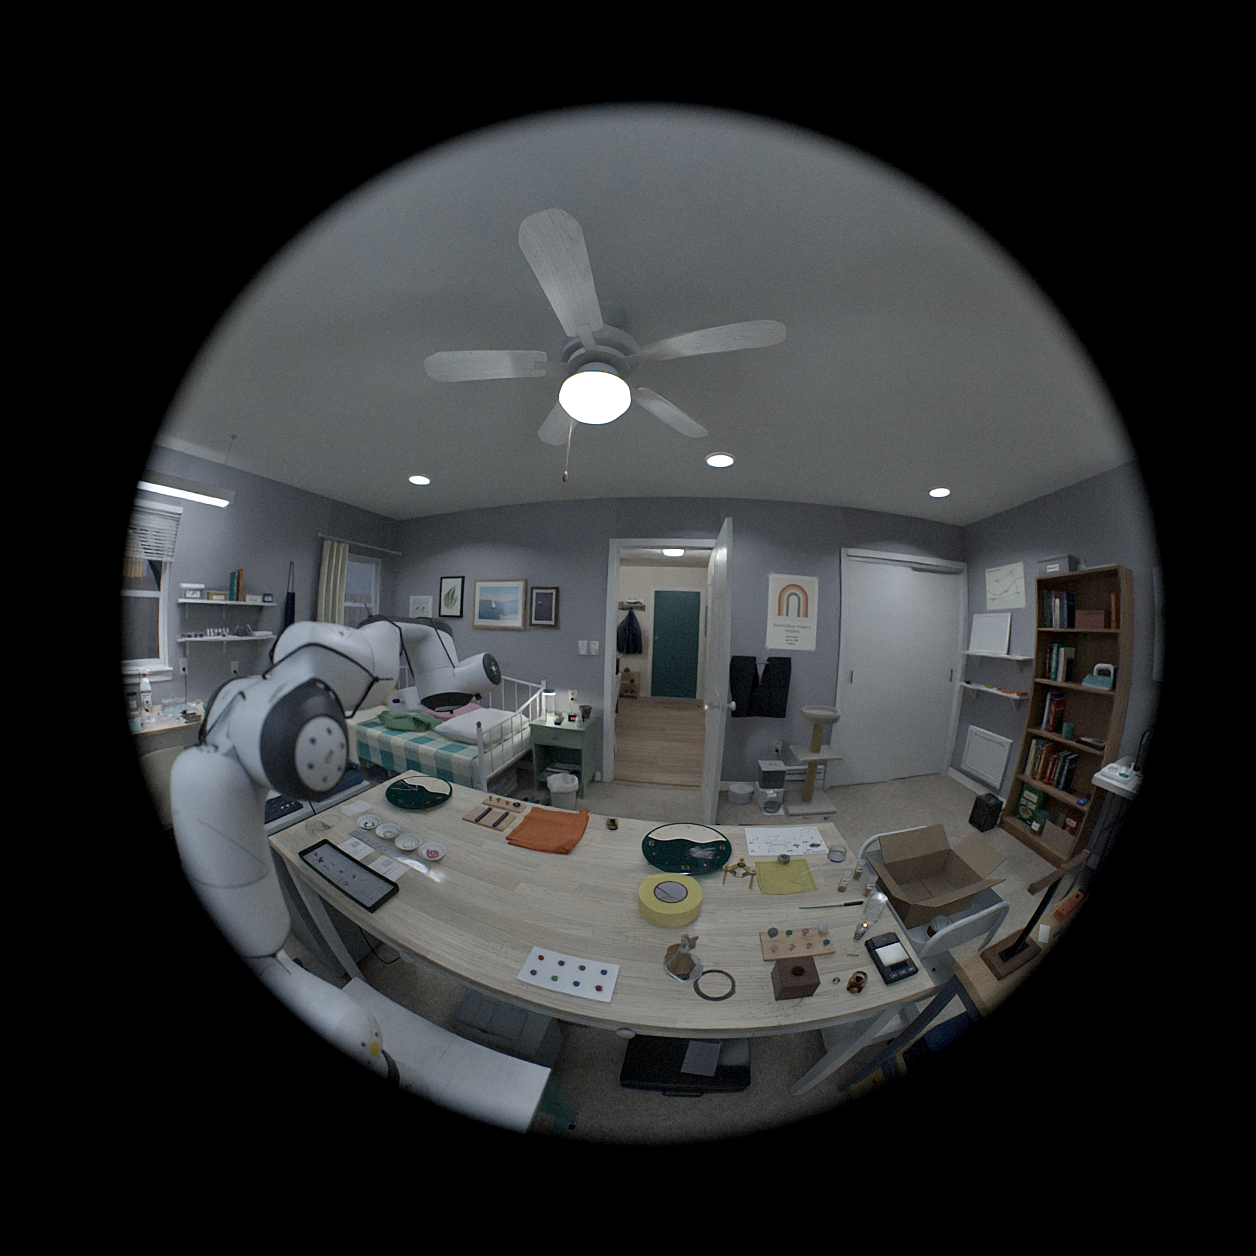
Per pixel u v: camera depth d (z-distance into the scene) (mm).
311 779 185
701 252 585
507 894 600
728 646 1874
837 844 787
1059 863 639
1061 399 492
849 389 1104
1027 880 729
